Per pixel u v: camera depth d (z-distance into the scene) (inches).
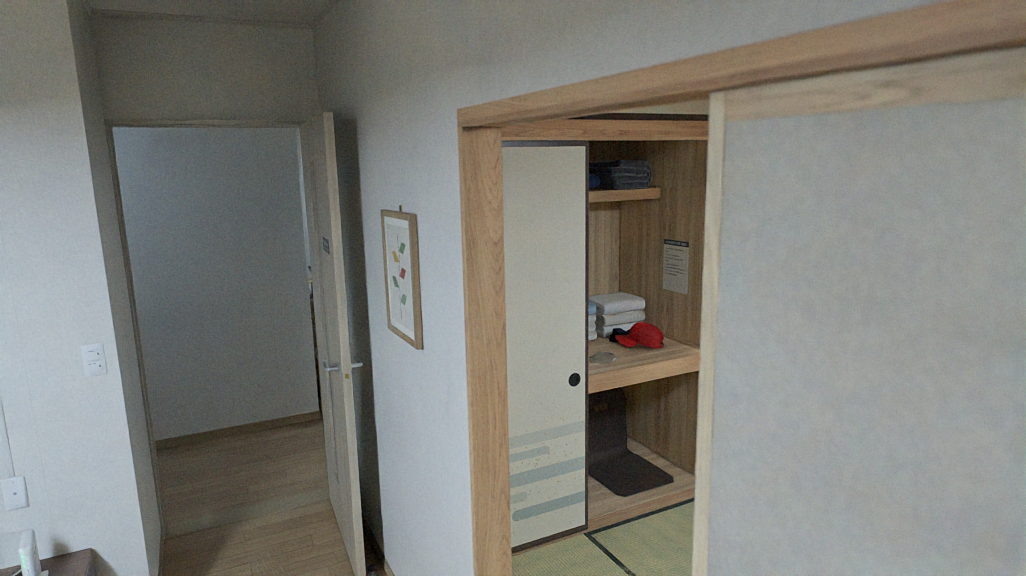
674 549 119.83
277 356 177.95
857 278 28.22
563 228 112.90
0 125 82.90
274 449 166.05
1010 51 22.18
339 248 99.28
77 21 92.01
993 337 23.62
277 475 151.98
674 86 35.79
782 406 32.67
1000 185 22.90
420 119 74.36
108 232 99.03
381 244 95.38
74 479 93.23
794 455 32.31
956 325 24.73
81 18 96.80
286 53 122.64
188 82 116.11
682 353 137.59
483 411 69.60
